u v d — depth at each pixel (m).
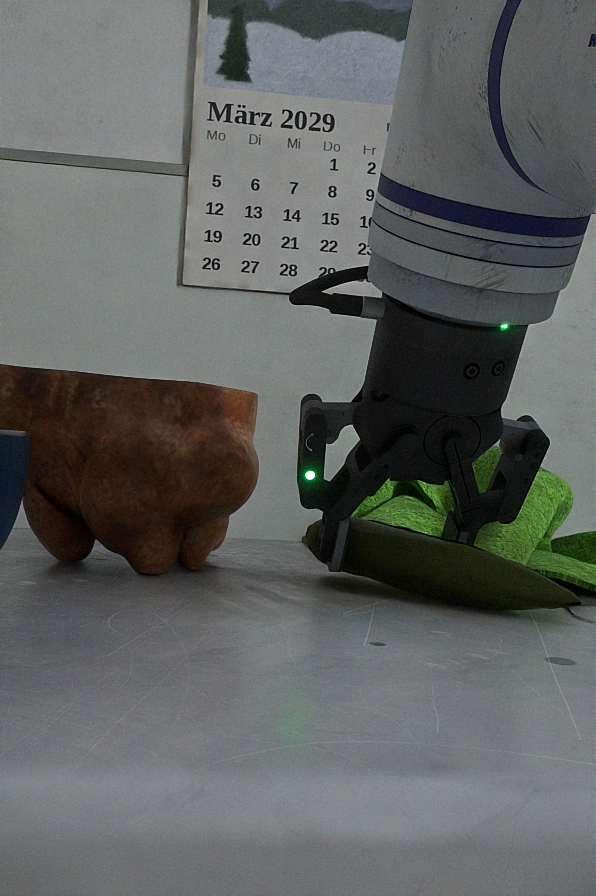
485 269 0.340
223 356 0.802
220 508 0.490
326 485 0.445
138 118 0.795
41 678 0.261
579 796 0.200
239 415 0.512
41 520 0.486
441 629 0.372
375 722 0.238
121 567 0.496
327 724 0.233
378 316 0.393
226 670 0.283
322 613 0.392
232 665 0.290
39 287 0.784
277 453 0.807
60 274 0.786
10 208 0.781
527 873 0.193
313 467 0.424
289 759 0.205
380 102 0.813
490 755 0.217
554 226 0.337
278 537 0.807
